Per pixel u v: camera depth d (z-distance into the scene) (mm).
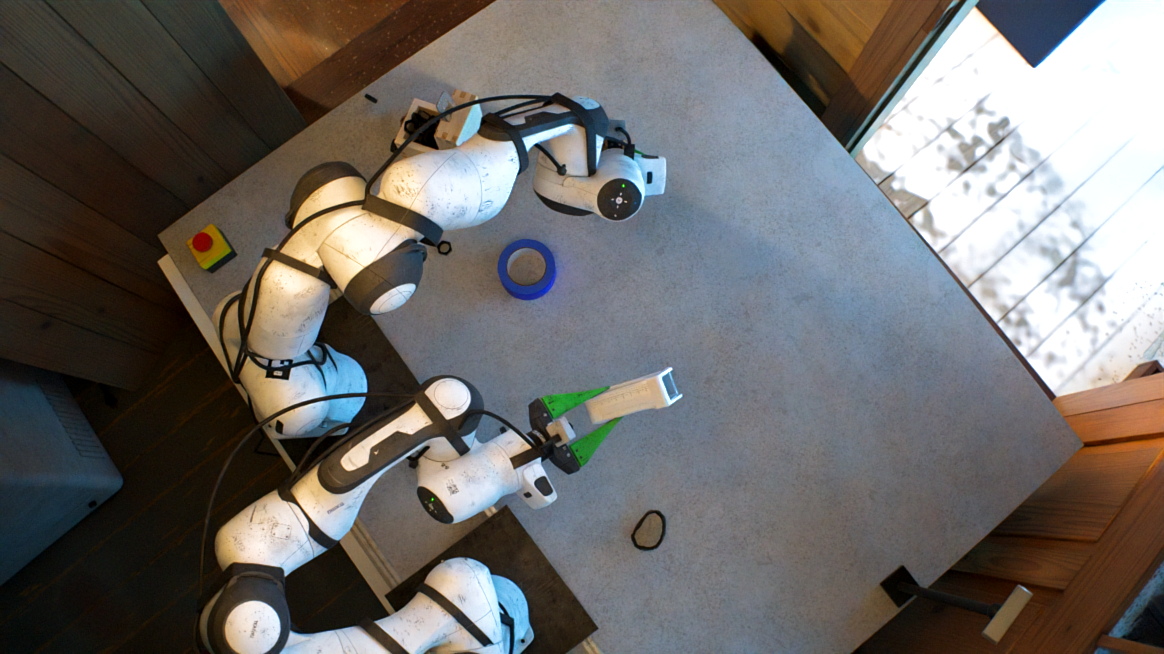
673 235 1683
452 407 1150
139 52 1619
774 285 1662
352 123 1733
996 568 1696
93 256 1856
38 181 1568
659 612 1544
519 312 1654
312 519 1078
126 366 2240
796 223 1686
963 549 1561
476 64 1757
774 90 1743
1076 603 1336
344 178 1047
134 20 1555
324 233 1025
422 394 1149
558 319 1651
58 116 1520
